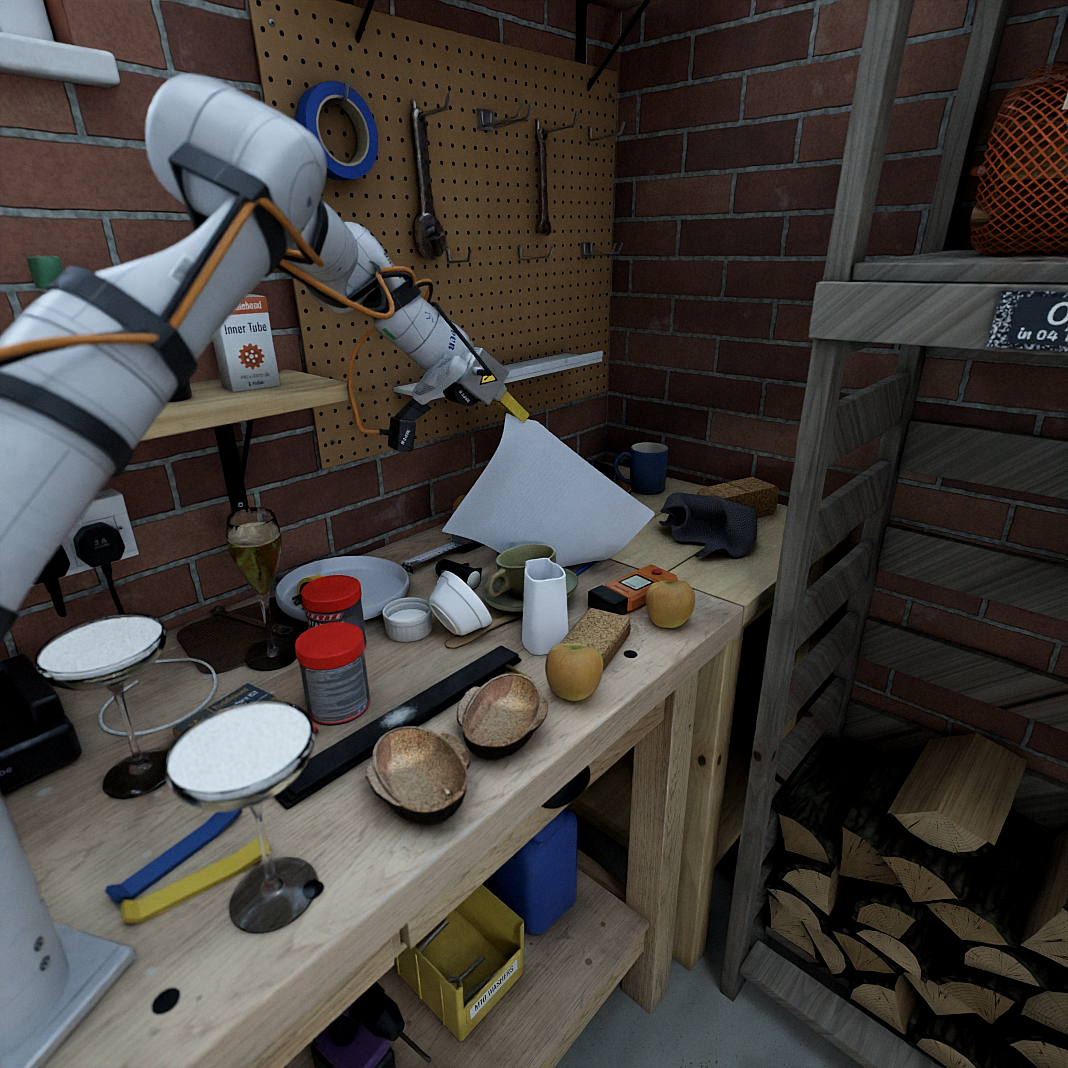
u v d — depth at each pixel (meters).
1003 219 0.831
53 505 0.419
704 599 1.053
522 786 0.705
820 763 1.381
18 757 0.705
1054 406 1.080
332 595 0.884
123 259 0.842
